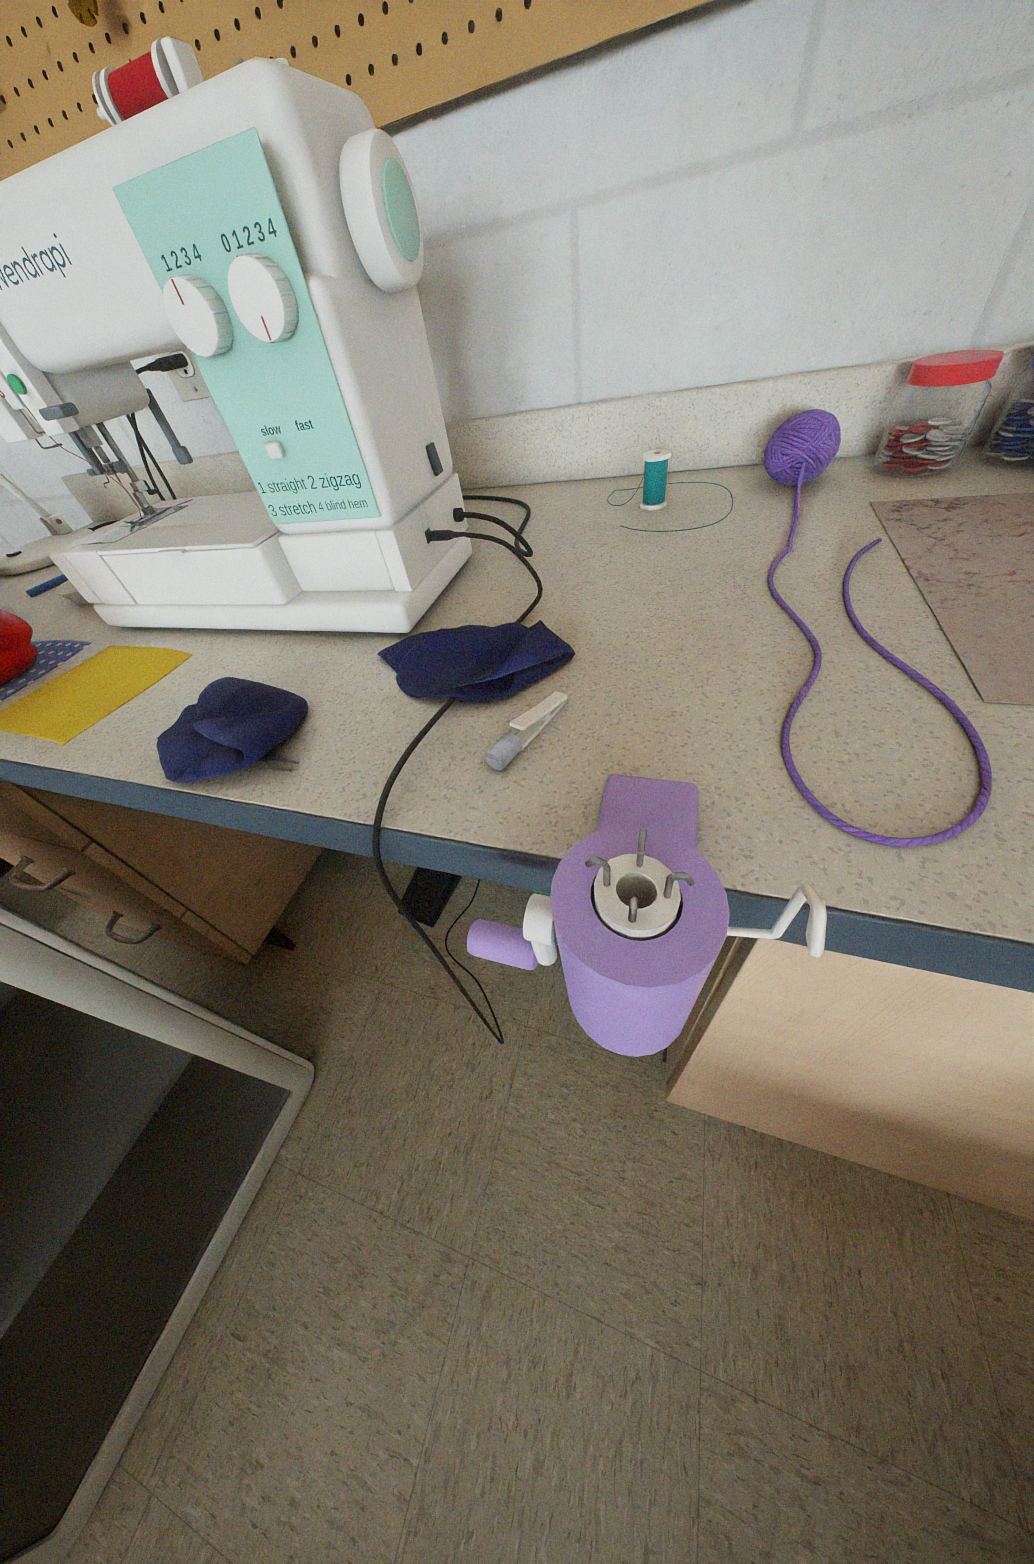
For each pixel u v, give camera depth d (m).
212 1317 0.649
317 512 0.351
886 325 0.466
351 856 1.174
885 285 0.449
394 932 1.011
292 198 0.244
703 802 0.229
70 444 0.857
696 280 0.482
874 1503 0.480
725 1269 0.605
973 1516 0.467
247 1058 0.668
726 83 0.396
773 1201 0.641
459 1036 0.847
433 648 0.360
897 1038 0.299
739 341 0.505
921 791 0.214
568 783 0.251
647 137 0.428
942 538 0.363
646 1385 0.553
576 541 0.477
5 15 0.471
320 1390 0.589
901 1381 0.527
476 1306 0.617
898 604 0.315
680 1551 0.479
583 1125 0.731
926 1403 0.515
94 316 0.314
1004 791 0.207
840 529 0.404
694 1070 0.496
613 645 0.336
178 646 0.454
